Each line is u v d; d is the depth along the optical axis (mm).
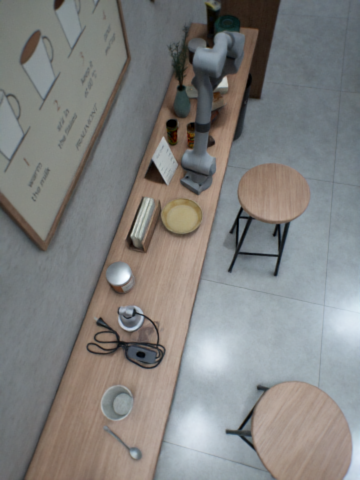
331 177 2512
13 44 586
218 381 1956
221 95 1463
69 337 1067
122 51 1015
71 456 977
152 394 1035
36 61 651
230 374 1968
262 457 1202
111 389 971
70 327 1058
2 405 784
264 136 2707
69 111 795
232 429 1851
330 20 3257
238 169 2584
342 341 2018
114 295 1174
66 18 718
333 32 3185
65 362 1076
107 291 1181
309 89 2899
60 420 1018
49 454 982
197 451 1816
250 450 1807
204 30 1754
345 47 3093
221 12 2361
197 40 1593
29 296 799
